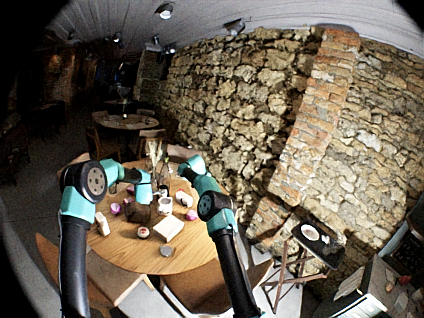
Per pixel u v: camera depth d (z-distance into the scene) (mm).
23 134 1177
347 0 520
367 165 1008
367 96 918
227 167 2319
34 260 596
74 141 2636
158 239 798
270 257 1800
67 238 208
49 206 1169
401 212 774
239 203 2215
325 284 1284
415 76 521
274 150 1692
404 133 734
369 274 765
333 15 782
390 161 848
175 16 1644
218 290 897
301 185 1375
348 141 1103
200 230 959
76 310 143
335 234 1243
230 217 500
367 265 885
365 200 1039
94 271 672
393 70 666
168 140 2957
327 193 1311
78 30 1464
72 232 221
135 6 1168
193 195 1245
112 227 734
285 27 1273
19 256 470
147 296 1007
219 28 1954
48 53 1646
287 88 1495
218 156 2469
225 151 2287
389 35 540
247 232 1957
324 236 1126
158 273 627
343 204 1176
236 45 1884
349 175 1130
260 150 1828
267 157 1761
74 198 244
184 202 1092
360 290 708
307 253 1480
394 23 397
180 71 3234
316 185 1370
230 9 1331
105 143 2115
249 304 333
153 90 4453
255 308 318
